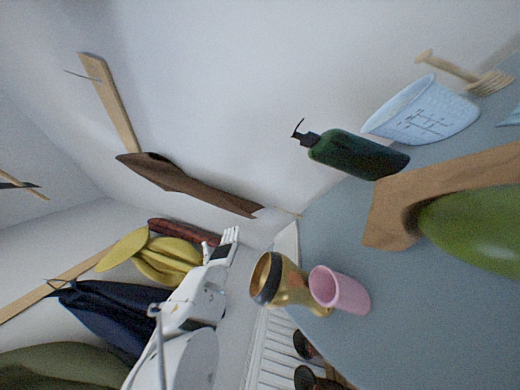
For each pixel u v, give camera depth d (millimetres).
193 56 262
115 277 636
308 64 230
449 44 182
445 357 76
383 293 118
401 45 193
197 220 896
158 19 237
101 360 394
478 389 64
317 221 295
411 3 168
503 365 62
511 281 72
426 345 83
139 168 464
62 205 807
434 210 73
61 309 509
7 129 518
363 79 227
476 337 72
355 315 126
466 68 193
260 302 136
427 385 76
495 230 52
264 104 292
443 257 99
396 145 216
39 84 407
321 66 228
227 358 539
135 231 721
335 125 287
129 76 322
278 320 641
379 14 179
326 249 216
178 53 265
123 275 652
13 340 429
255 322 639
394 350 93
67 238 705
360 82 230
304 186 435
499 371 62
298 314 187
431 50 127
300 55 225
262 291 136
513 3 153
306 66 233
